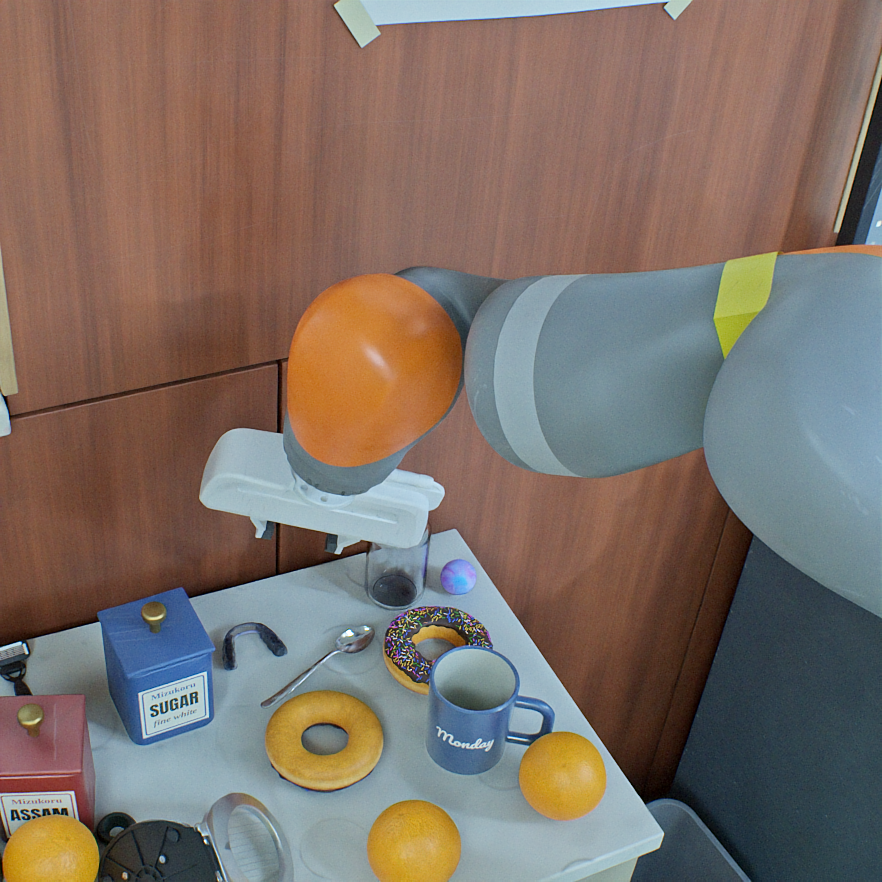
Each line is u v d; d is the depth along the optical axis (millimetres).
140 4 976
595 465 874
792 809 1716
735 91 1281
